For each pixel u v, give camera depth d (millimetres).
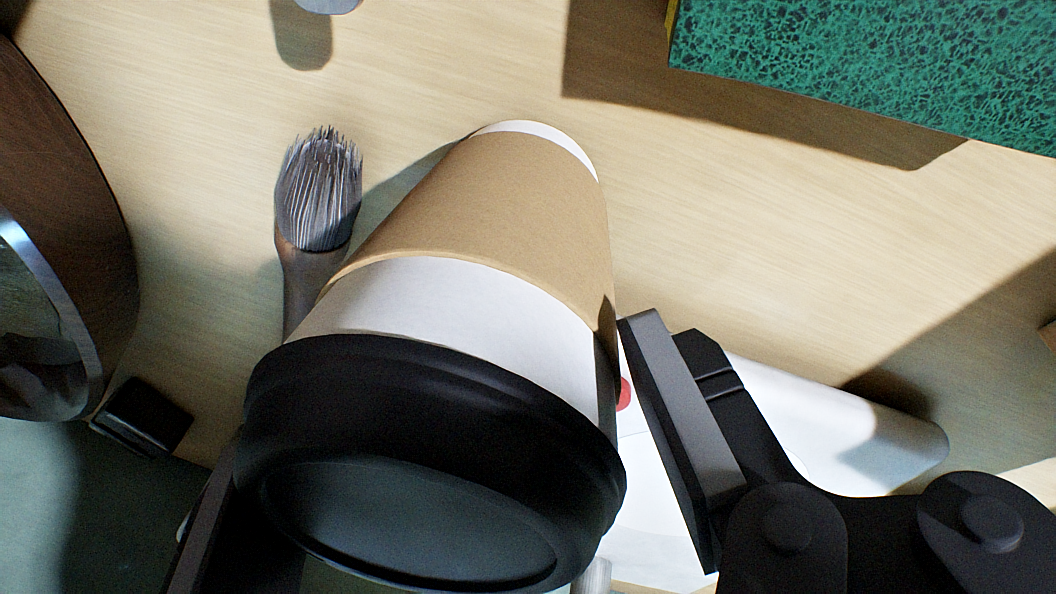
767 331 179
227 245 193
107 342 194
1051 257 136
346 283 82
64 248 155
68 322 167
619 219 157
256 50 135
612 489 73
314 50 133
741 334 182
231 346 244
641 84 127
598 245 106
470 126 143
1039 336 152
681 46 91
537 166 110
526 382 65
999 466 214
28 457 343
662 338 77
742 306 173
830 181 135
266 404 67
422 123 145
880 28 80
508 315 74
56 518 324
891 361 178
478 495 61
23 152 138
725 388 71
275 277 202
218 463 85
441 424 60
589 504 69
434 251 80
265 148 158
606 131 138
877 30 81
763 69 91
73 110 157
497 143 117
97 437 369
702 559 65
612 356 90
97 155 170
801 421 173
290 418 62
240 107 149
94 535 325
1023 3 73
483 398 62
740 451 63
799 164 134
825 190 137
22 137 138
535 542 75
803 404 171
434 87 136
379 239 89
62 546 315
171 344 255
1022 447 201
